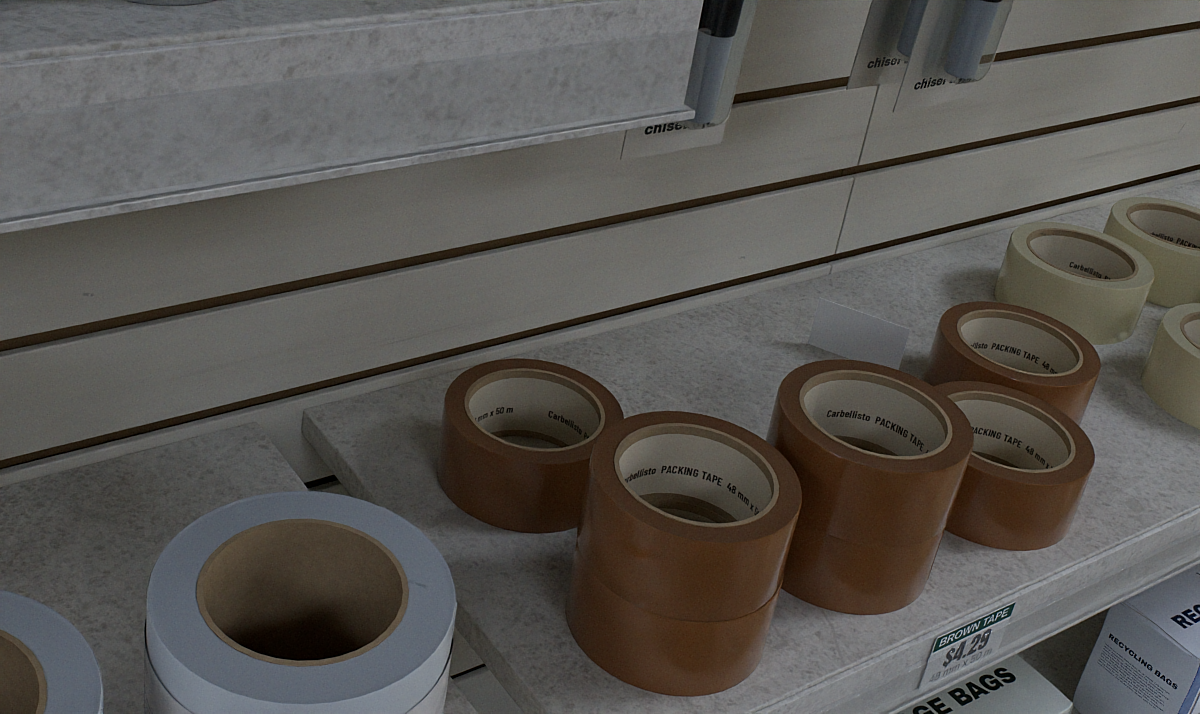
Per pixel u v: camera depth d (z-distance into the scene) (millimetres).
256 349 827
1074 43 1160
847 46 989
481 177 861
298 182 391
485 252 896
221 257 785
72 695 487
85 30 358
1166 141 1286
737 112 958
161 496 781
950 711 1038
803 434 734
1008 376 899
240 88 375
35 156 352
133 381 790
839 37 980
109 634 687
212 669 504
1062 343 956
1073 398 905
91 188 365
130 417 801
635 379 937
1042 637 818
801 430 737
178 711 514
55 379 762
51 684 490
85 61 348
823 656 727
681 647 677
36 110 347
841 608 756
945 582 789
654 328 997
